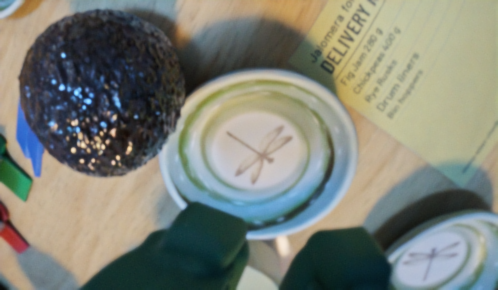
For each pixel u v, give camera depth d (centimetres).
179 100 9.4
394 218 8.4
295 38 11.9
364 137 10.0
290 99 10.7
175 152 11.8
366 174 9.6
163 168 11.3
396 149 9.2
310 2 11.7
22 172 17.4
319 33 11.4
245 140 11.5
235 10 13.1
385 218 8.7
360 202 9.5
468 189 6.9
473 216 5.2
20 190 17.3
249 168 11.3
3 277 19.4
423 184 8.2
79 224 15.6
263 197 10.7
